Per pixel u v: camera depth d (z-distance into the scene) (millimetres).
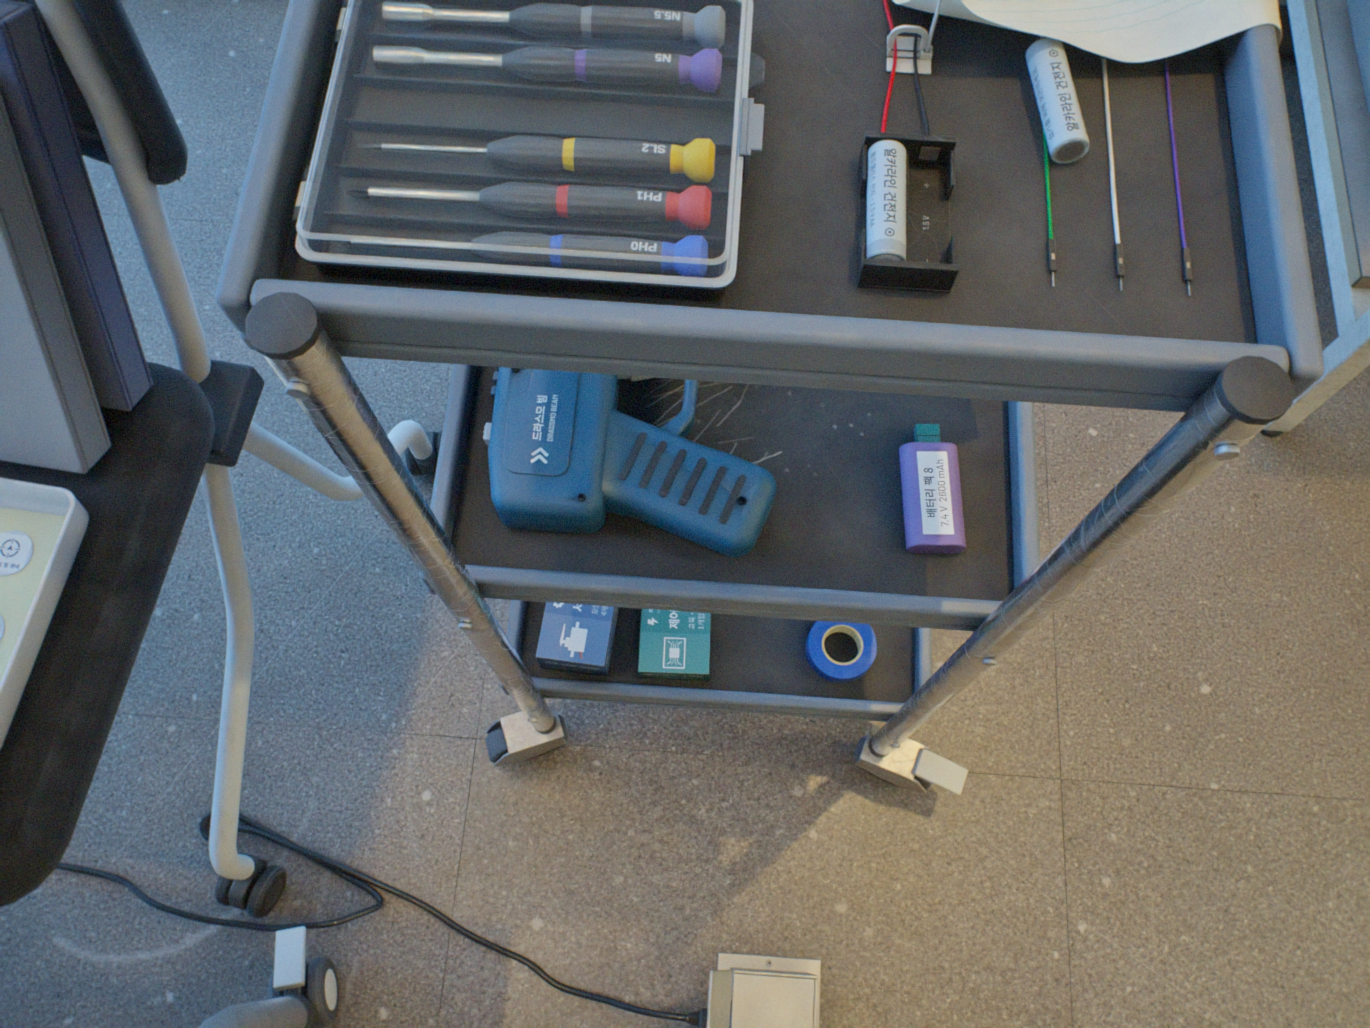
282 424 1262
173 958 1064
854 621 697
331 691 1156
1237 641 1189
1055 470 1256
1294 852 1114
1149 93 442
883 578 700
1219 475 1257
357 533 1217
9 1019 1043
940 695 785
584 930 1078
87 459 714
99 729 694
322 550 1210
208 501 886
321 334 372
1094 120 437
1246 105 423
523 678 851
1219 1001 1064
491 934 1076
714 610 695
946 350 376
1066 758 1143
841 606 671
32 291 637
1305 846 1116
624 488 674
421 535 534
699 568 700
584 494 663
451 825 1111
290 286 380
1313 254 1363
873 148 414
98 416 720
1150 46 440
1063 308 406
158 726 1141
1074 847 1112
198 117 1410
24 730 675
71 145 634
